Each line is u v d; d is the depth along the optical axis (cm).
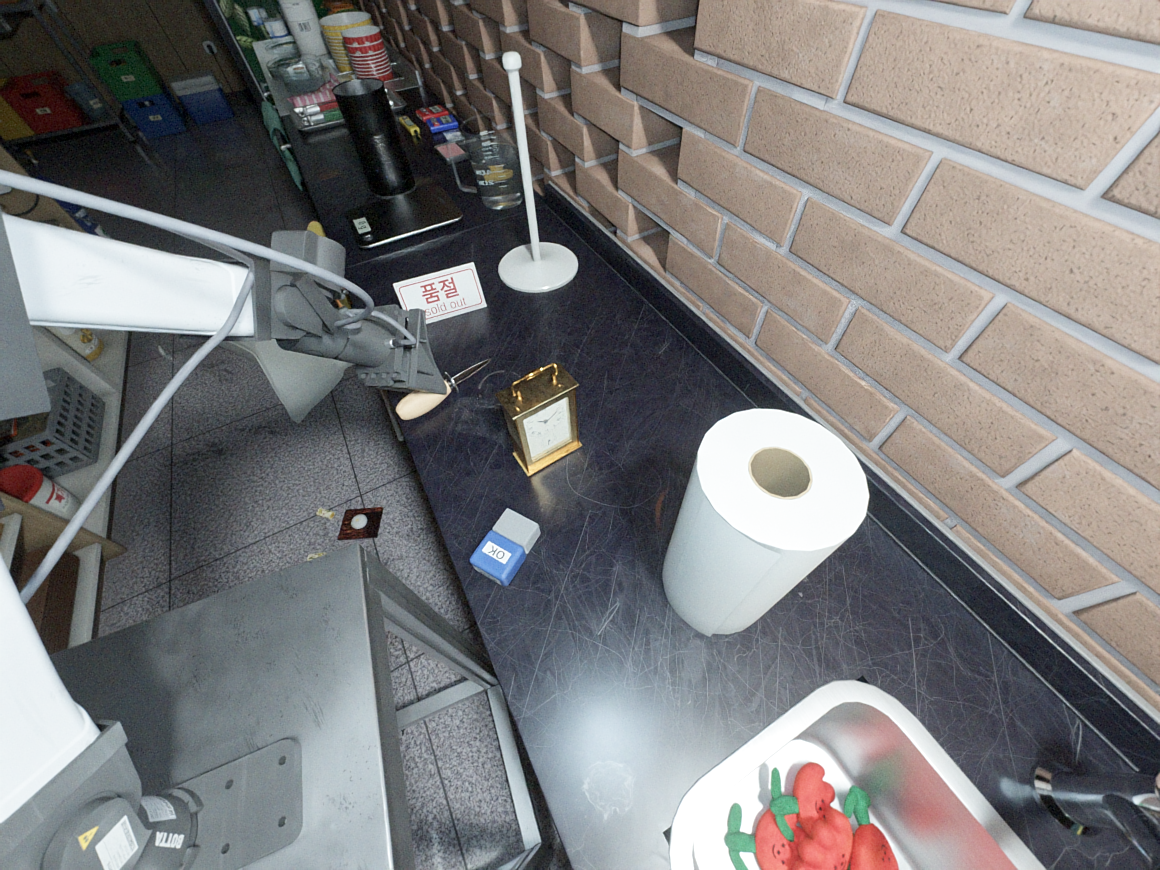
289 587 45.6
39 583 26.7
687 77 51.0
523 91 92.7
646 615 46.2
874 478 49.7
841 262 43.7
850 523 27.7
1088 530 34.7
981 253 33.5
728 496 29.2
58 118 336.7
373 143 93.2
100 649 42.8
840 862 41.8
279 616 44.0
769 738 39.4
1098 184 27.2
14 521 120.9
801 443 31.4
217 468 168.5
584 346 70.7
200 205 295.4
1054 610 39.7
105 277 26.8
